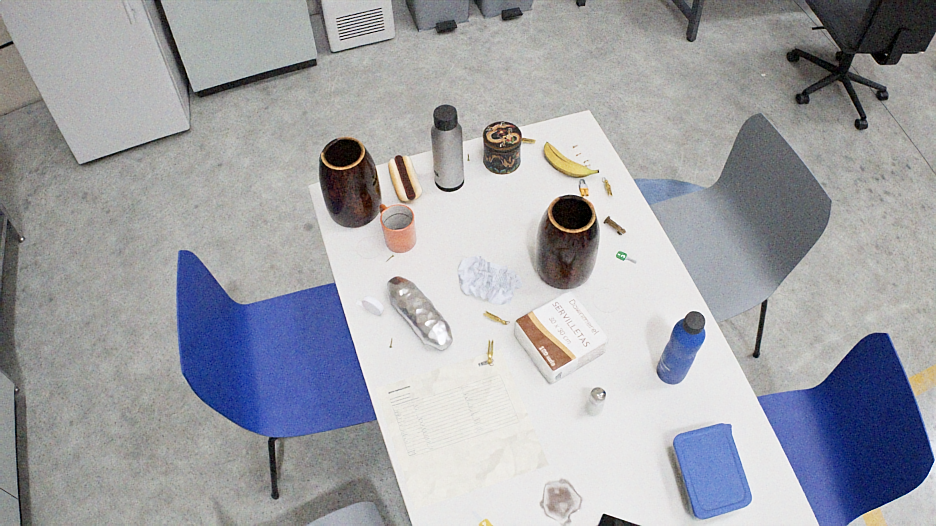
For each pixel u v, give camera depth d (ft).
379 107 10.251
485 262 5.862
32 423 7.768
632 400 5.210
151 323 8.485
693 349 4.788
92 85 8.779
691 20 10.629
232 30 9.596
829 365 7.888
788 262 6.587
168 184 9.661
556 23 11.176
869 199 9.184
